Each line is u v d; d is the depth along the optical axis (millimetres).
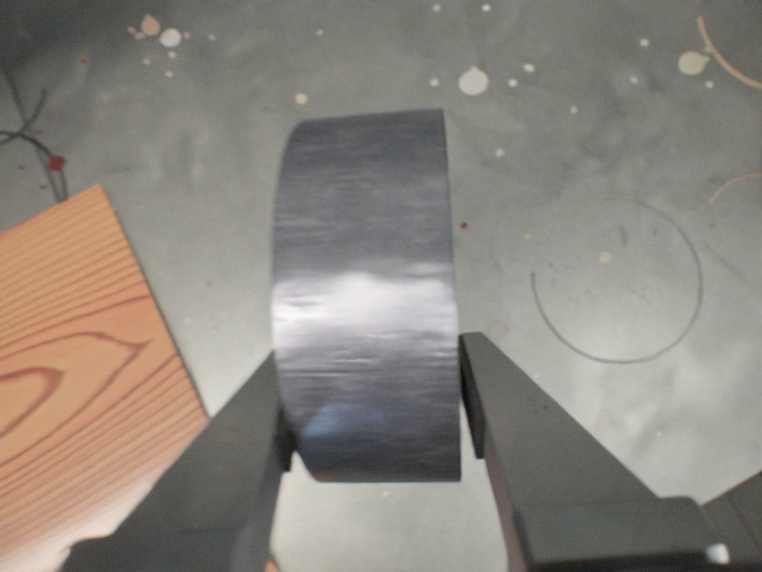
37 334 300
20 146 322
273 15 333
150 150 320
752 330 298
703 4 330
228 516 89
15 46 333
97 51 331
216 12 334
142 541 83
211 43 331
